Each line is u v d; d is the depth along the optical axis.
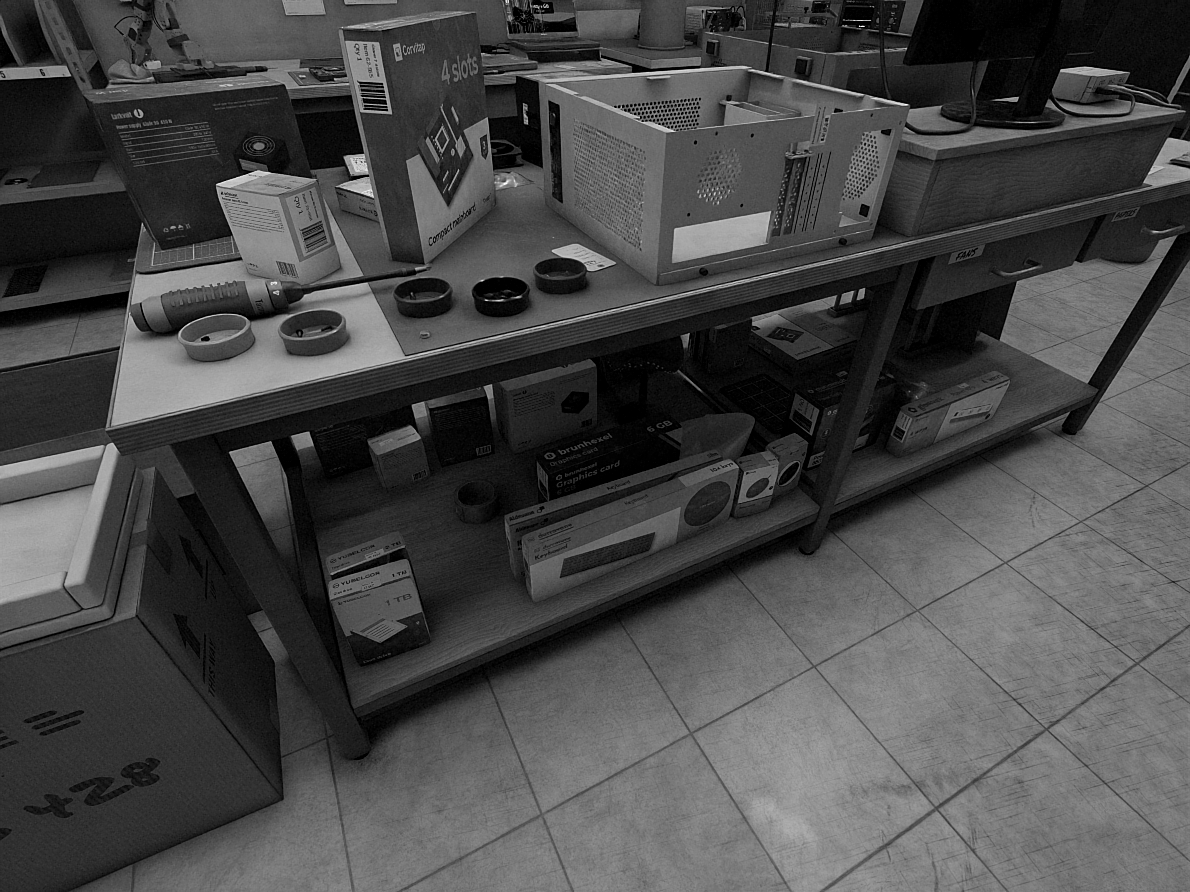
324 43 2.511
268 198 0.728
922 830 1.014
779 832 1.009
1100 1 0.968
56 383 1.157
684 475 1.198
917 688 1.209
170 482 1.034
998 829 1.016
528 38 2.588
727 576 1.420
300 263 0.773
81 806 0.842
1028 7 0.915
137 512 0.829
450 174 0.870
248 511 0.705
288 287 0.724
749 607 1.353
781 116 0.979
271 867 0.962
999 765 1.096
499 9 2.727
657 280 0.799
